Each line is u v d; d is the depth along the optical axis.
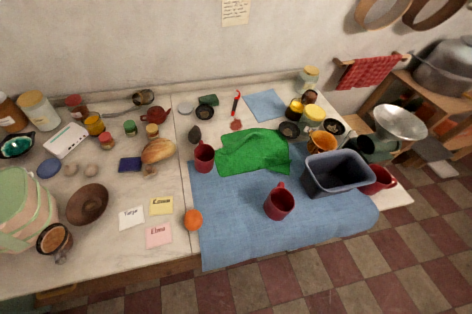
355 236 1.433
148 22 0.912
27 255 0.665
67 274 0.634
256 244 0.706
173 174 0.861
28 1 0.773
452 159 1.844
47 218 0.673
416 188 1.672
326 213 0.759
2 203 0.573
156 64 1.069
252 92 1.216
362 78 1.328
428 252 1.375
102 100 1.136
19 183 0.612
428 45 1.368
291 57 1.212
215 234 0.709
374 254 1.363
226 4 0.921
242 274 1.283
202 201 0.786
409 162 1.749
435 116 1.246
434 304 1.201
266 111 1.109
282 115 1.090
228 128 1.030
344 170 0.828
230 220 0.741
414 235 1.442
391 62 1.271
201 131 1.015
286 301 1.202
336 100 1.605
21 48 0.886
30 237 0.638
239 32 1.033
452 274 1.297
